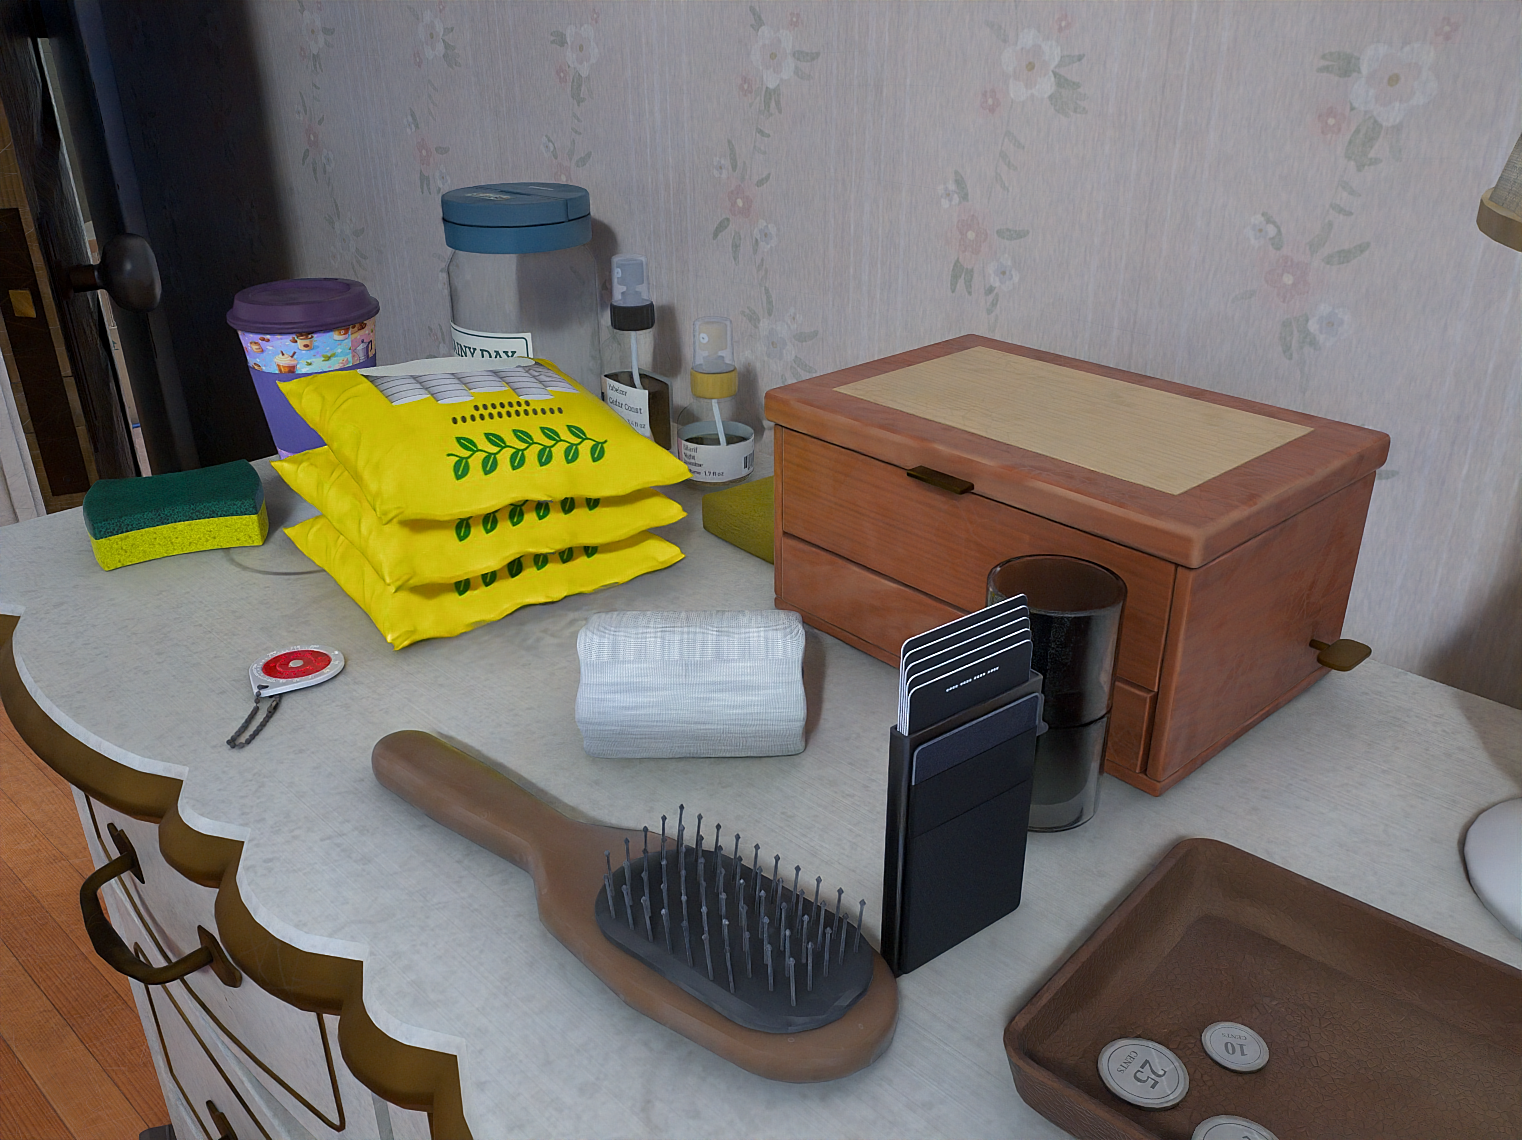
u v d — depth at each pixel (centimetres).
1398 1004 36.3
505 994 37.5
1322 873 42.3
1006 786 37.7
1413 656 60.2
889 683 53.9
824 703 52.4
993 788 37.3
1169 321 63.1
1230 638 45.1
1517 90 50.0
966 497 48.0
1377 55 52.9
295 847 44.0
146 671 55.4
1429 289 54.5
